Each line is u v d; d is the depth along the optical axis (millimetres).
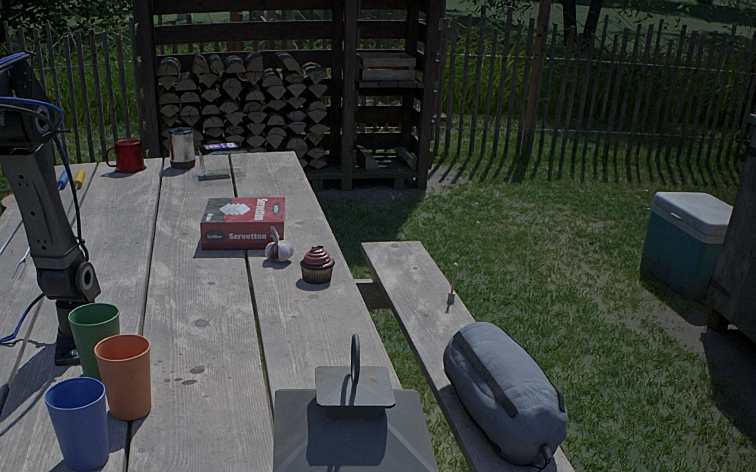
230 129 4090
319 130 4086
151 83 3803
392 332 2790
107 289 1387
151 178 1974
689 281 3033
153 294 1363
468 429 1522
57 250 1080
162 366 1150
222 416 1037
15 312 1323
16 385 1118
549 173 4562
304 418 658
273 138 4100
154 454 970
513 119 5825
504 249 3494
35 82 909
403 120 4411
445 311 1956
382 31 4128
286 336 1217
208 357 1169
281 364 1145
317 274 1364
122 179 1978
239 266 1458
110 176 2007
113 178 1989
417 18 4038
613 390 2457
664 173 4684
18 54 858
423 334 1852
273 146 4129
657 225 3189
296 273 1422
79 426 892
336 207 3983
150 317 1287
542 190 4268
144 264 1479
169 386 1103
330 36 4131
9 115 921
